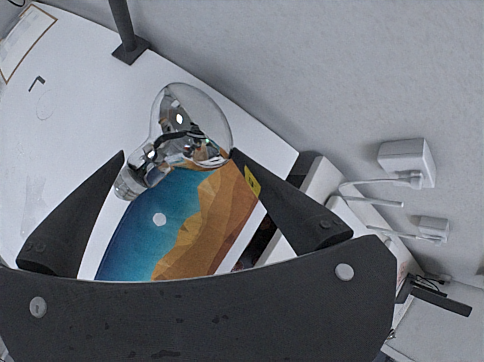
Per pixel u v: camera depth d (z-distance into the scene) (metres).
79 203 0.061
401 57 0.120
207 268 0.344
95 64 0.266
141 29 0.298
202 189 0.340
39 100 0.224
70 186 0.263
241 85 0.355
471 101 0.079
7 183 0.196
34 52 0.195
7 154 0.195
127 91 0.294
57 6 0.228
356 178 0.422
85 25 0.242
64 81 0.244
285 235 0.082
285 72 0.258
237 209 0.360
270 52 0.234
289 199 0.084
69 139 0.260
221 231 0.352
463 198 0.178
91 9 0.249
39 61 0.208
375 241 0.054
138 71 0.297
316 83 0.242
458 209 0.206
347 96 0.227
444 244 0.342
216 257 0.349
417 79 0.125
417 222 0.378
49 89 0.232
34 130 0.226
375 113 0.217
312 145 0.418
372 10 0.098
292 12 0.153
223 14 0.199
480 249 0.187
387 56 0.132
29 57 0.191
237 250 0.363
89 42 0.254
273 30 0.193
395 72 0.141
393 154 0.226
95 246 0.278
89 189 0.072
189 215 0.334
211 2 0.183
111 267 0.286
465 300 0.329
